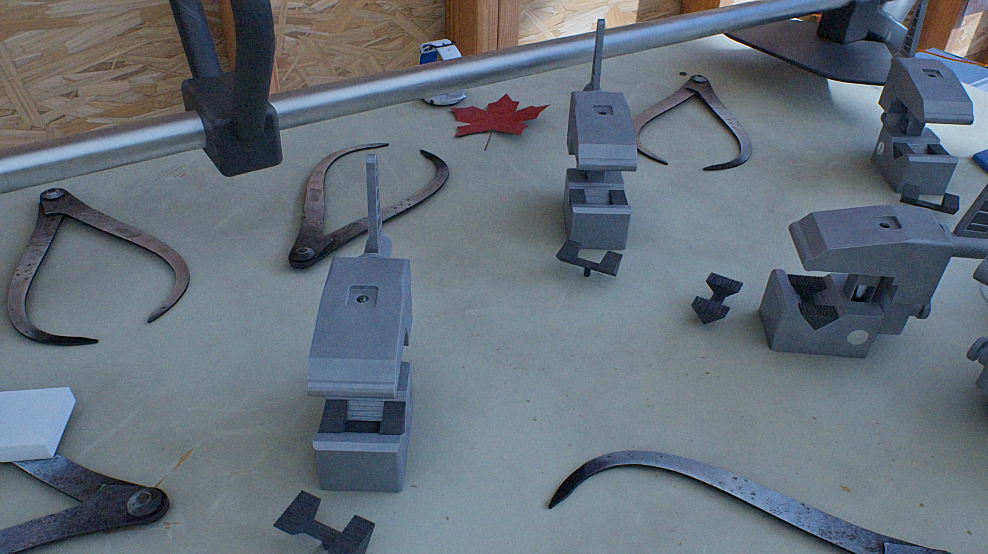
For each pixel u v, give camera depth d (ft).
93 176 2.254
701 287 1.903
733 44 3.288
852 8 2.805
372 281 1.365
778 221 2.159
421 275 1.911
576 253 1.911
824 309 1.671
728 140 2.553
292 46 3.389
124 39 3.003
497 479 1.418
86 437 1.467
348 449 1.320
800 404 1.592
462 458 1.455
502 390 1.601
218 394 1.569
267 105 1.652
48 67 2.909
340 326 1.298
